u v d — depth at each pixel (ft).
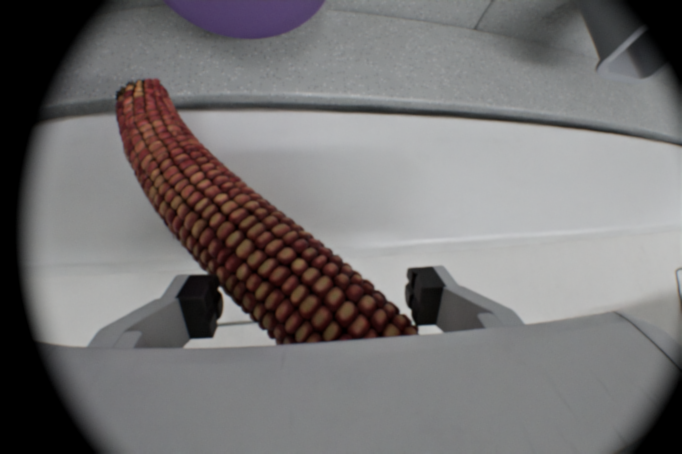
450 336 0.240
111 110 0.706
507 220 0.727
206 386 0.182
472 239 0.697
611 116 1.054
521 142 0.801
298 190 0.630
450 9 0.907
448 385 0.195
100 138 0.563
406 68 0.872
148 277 0.655
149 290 0.649
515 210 0.740
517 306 0.842
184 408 0.167
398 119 0.729
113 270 0.580
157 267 0.596
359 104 0.841
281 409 0.173
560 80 1.028
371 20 0.893
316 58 0.812
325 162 0.659
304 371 0.200
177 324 0.310
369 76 0.835
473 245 0.764
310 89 0.783
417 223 0.672
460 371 0.206
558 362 0.213
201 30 0.759
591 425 0.165
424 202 0.689
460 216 0.701
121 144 0.571
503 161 0.770
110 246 0.523
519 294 0.853
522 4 0.891
